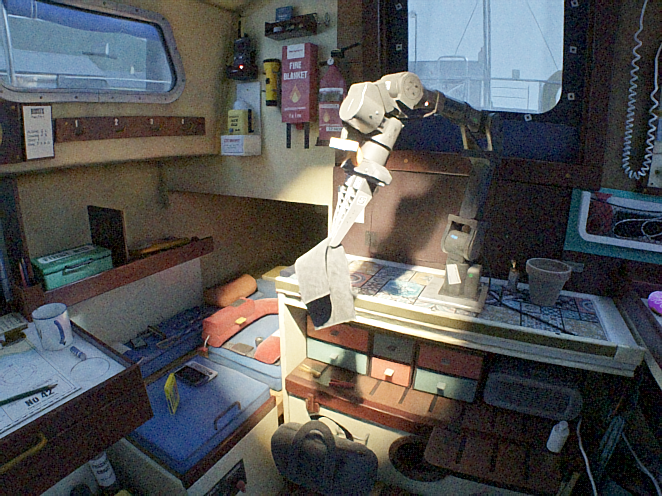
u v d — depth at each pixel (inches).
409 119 25.69
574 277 34.44
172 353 49.10
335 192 45.55
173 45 39.91
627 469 28.64
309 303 27.82
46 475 17.08
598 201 31.47
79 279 38.51
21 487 15.87
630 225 29.14
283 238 87.21
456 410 34.46
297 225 91.93
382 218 43.42
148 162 59.36
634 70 26.57
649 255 30.22
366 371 40.29
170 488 30.99
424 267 42.59
